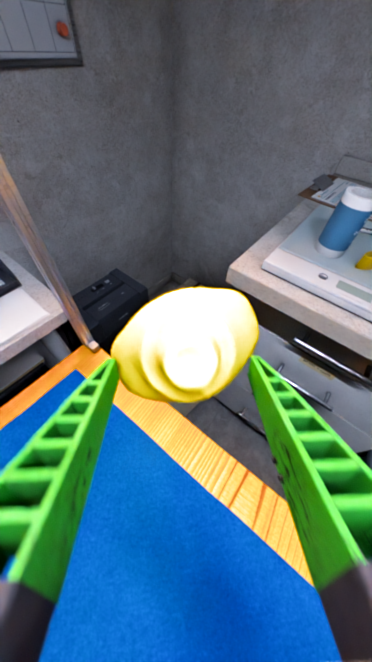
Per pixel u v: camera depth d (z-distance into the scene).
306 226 0.475
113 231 1.062
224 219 1.134
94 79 0.702
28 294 0.481
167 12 0.762
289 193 0.886
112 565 0.304
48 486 0.066
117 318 0.996
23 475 0.065
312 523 0.065
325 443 0.077
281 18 0.635
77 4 0.591
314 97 0.688
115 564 0.304
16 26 0.526
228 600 0.294
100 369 0.109
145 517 0.338
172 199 1.260
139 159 0.970
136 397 0.449
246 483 0.374
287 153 0.813
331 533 0.056
